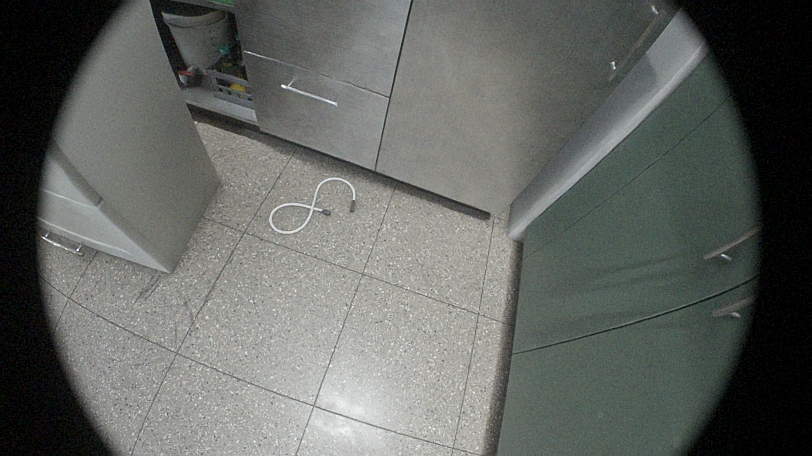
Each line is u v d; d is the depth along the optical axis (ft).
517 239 3.853
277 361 2.752
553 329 2.384
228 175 3.494
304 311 2.999
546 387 2.193
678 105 1.765
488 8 1.834
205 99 3.446
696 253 1.385
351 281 3.226
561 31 1.814
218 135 3.714
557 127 2.409
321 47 2.384
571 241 2.568
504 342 3.253
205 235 3.131
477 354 3.140
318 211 3.516
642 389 1.422
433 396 2.879
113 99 1.688
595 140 2.566
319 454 2.483
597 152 2.482
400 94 2.574
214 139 3.676
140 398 2.359
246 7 2.216
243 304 2.911
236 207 3.340
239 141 3.733
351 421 2.651
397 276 3.351
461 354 3.110
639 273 1.731
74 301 2.547
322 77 2.631
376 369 2.892
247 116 3.445
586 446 1.613
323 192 3.641
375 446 2.595
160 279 2.841
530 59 2.030
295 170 3.701
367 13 2.066
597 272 2.113
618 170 2.235
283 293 3.035
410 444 2.654
